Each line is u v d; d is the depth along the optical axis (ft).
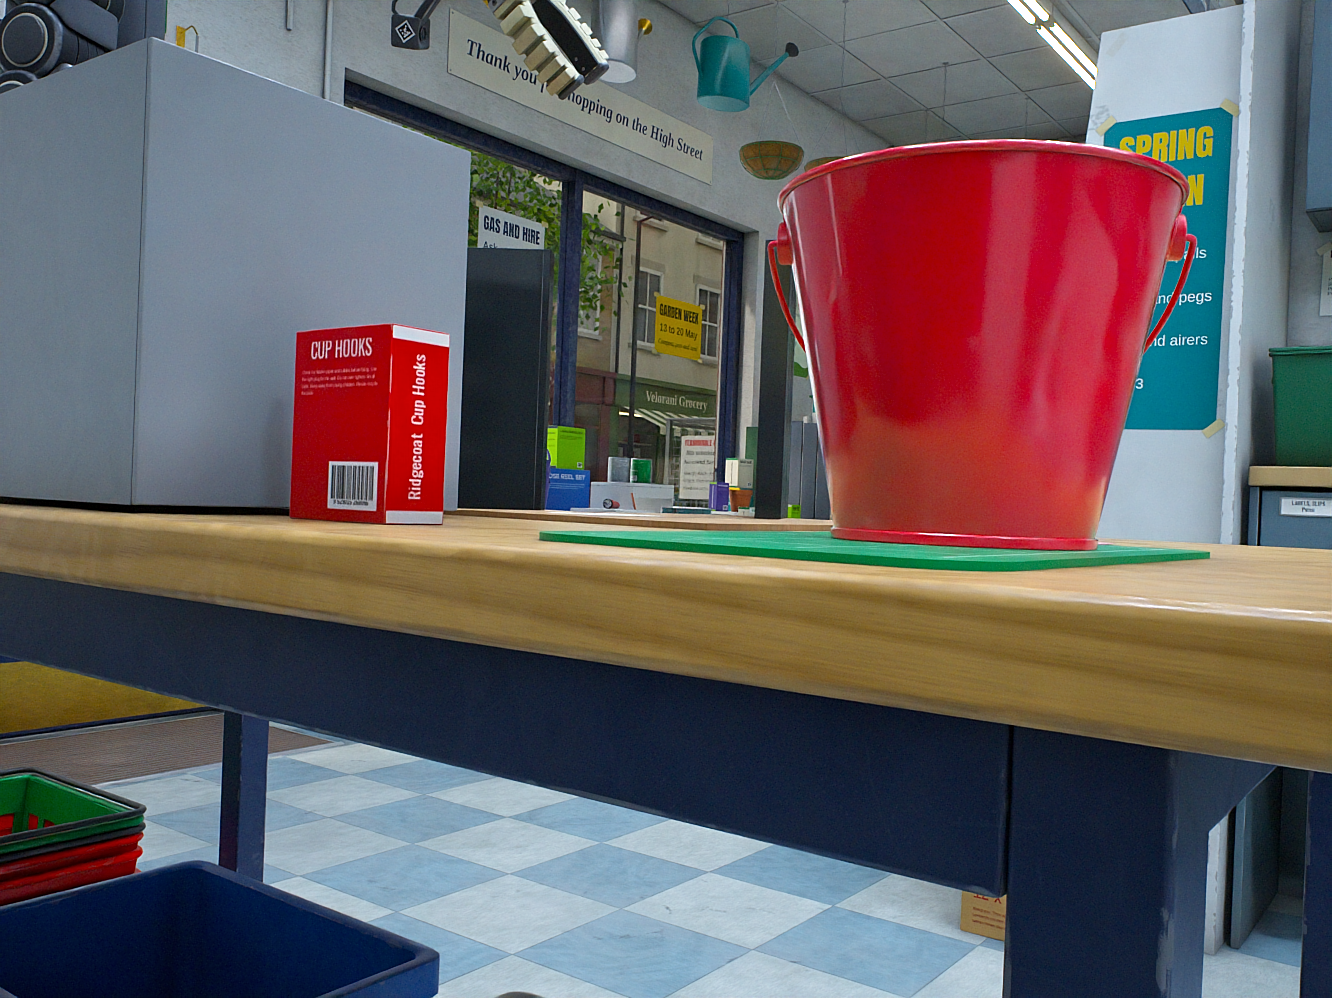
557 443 16.824
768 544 1.260
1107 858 0.906
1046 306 1.363
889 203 1.388
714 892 7.699
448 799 9.747
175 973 4.044
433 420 1.754
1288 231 8.105
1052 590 0.849
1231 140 7.223
